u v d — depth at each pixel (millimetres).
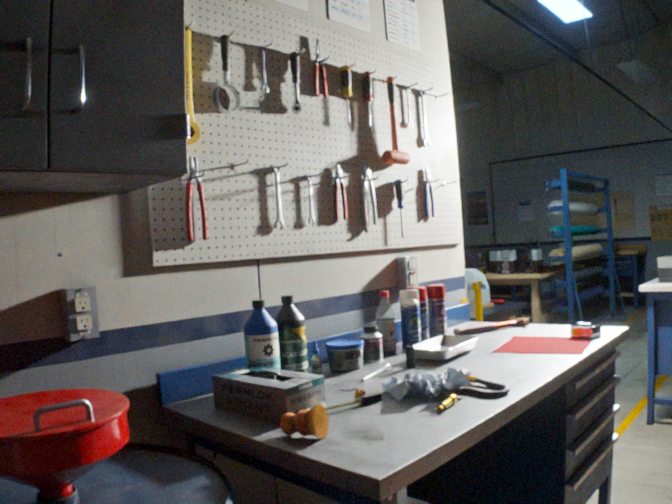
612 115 8422
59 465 691
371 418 1115
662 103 7810
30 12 815
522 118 9563
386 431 1028
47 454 683
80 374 1160
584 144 8799
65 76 866
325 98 1751
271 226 1573
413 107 2107
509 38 7928
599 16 7223
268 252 1561
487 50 8367
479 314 4092
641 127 8104
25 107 801
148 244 1302
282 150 1612
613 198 8490
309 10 1728
